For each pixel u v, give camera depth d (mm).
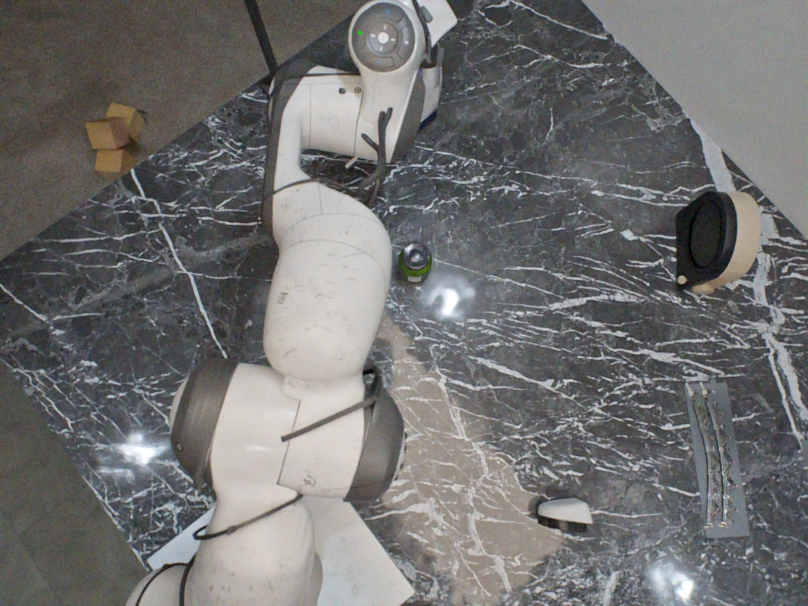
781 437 1123
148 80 2023
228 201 1198
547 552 1086
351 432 556
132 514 1094
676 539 1091
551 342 1152
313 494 575
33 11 2065
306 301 532
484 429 1123
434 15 793
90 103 2008
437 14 793
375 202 1199
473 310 1162
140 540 1086
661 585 1077
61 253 1178
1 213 1941
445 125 1228
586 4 1273
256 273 1172
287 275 555
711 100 1161
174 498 1099
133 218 1191
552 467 1111
